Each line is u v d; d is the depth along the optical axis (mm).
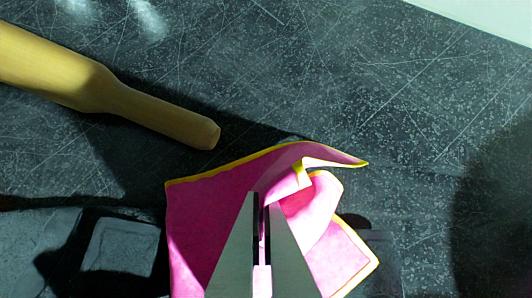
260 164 303
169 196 286
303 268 122
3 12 345
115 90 291
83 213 290
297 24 330
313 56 323
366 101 313
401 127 307
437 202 293
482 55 316
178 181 295
